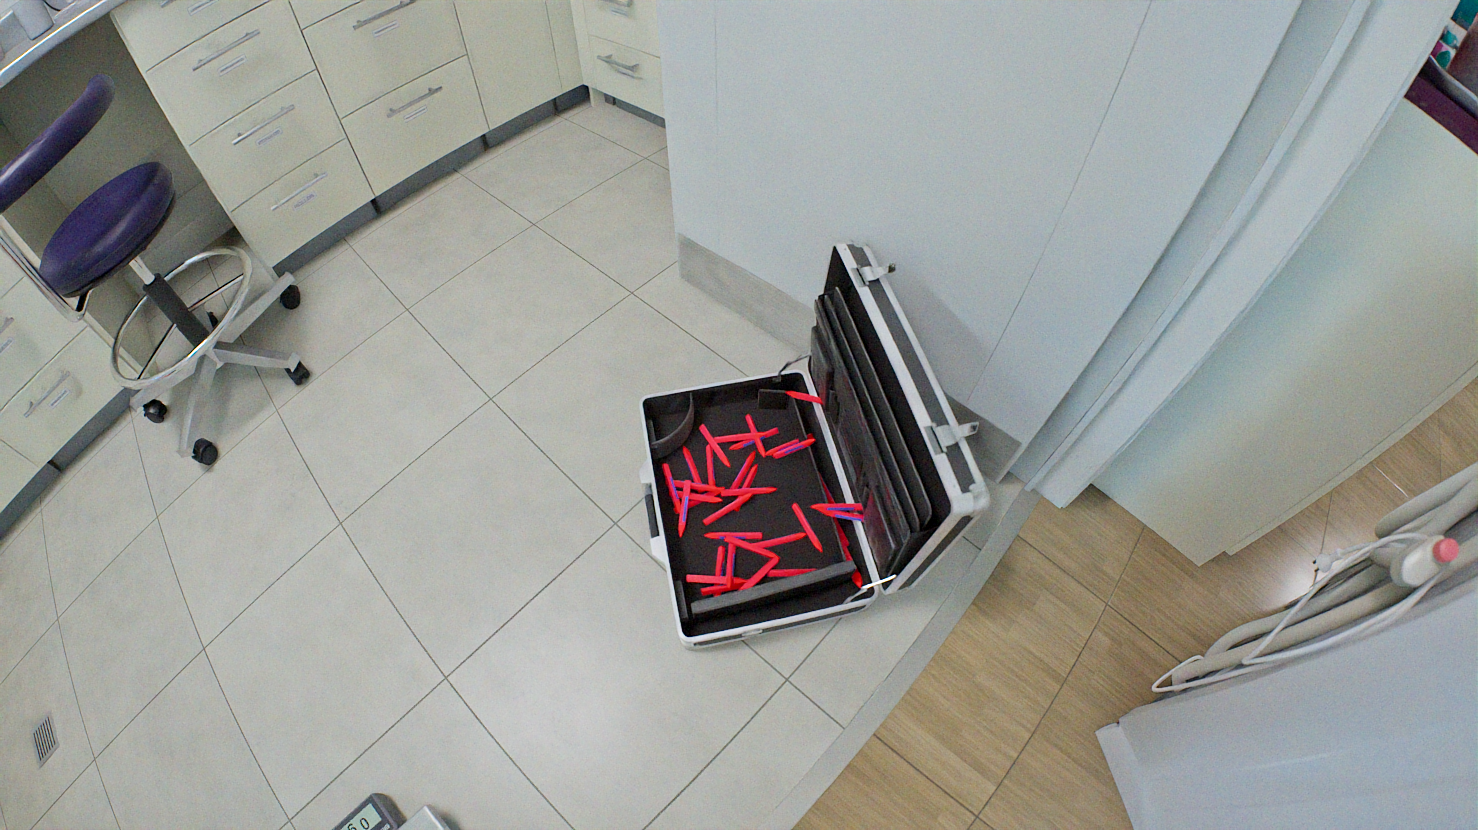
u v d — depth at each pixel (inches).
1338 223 19.35
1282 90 15.94
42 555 38.08
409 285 55.03
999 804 31.04
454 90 57.21
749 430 45.34
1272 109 16.73
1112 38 18.54
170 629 35.77
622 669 36.23
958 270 32.66
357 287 55.28
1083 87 20.85
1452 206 14.30
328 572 39.18
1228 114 17.12
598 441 45.22
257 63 39.49
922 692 35.14
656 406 44.92
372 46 47.07
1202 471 34.01
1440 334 17.36
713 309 52.31
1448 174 13.80
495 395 47.61
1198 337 25.72
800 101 31.85
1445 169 13.82
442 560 39.98
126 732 30.85
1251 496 31.76
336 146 50.83
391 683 35.13
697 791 32.22
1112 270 25.64
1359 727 14.53
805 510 41.80
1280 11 13.19
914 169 30.05
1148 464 37.40
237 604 37.37
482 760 32.82
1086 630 36.69
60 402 39.02
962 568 39.53
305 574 39.00
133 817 27.46
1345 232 19.28
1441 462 42.53
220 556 39.41
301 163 48.91
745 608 37.80
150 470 43.61
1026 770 32.03
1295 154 17.03
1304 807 16.82
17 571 36.86
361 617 37.48
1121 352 30.02
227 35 35.78
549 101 70.23
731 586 38.38
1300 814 16.99
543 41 61.28
